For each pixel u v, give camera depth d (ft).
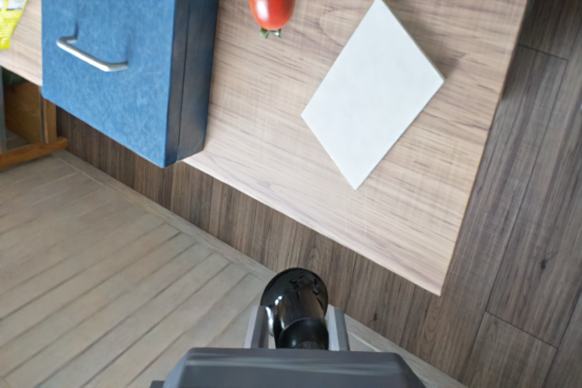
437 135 1.746
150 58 1.952
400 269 1.948
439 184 1.785
